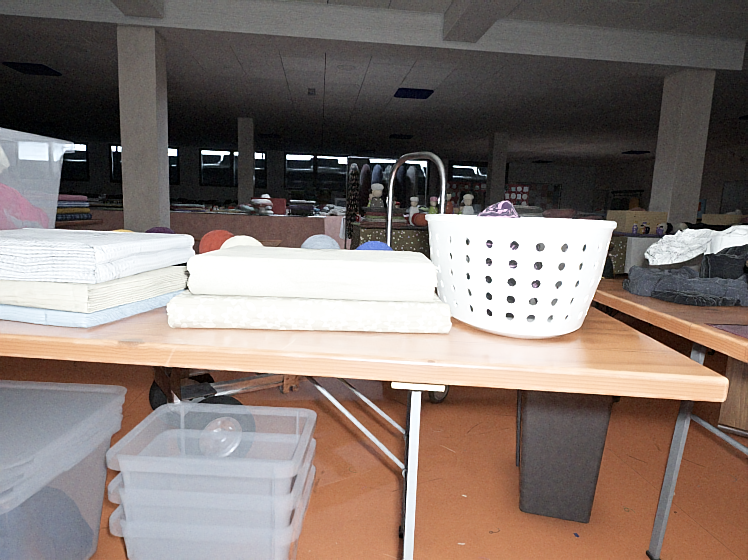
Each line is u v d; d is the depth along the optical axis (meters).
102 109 10.631
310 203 6.932
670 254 0.973
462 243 0.611
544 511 1.467
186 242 0.816
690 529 1.434
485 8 4.075
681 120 5.338
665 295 0.918
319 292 0.603
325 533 1.357
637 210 4.445
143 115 4.732
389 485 1.605
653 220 4.350
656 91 7.457
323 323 0.593
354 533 1.362
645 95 7.722
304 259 0.607
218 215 6.796
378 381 2.572
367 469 1.699
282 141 14.816
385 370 0.506
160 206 4.912
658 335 3.823
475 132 11.863
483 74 6.884
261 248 0.751
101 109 10.642
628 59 5.104
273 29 4.683
